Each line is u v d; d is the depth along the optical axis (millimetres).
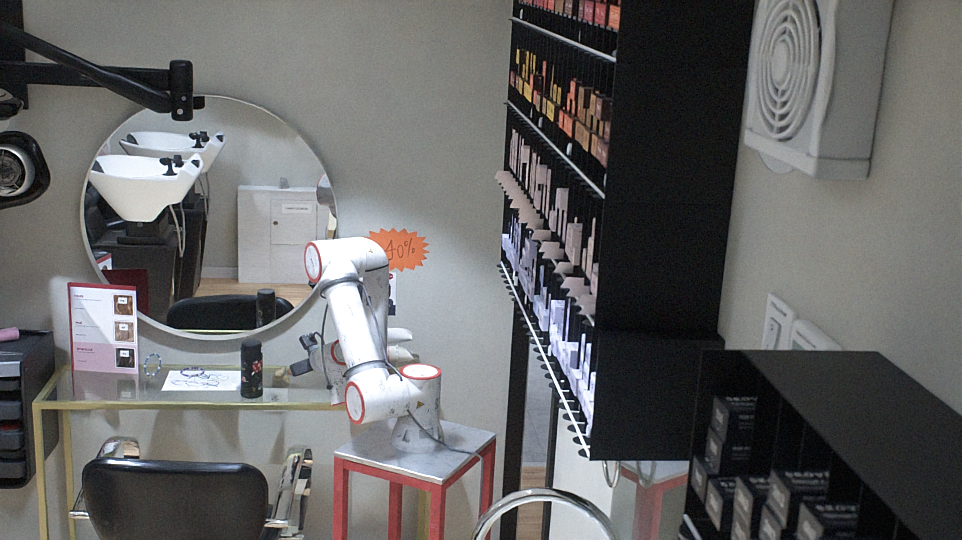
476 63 3493
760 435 1070
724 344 1586
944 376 998
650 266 1583
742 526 994
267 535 3278
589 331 1703
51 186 3453
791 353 1103
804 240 1316
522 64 2382
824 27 1128
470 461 3036
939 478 841
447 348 3747
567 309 1881
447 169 3577
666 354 1580
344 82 3464
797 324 1276
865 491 838
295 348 3687
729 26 1500
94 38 3345
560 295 1920
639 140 1530
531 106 2315
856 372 1060
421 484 2907
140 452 3728
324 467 3818
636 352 1574
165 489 2935
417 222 3614
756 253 1472
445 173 3580
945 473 850
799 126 1238
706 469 1091
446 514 3920
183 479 2925
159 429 3713
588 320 1632
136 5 3333
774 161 1256
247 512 2998
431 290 3684
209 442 3746
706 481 1084
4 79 3243
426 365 3078
